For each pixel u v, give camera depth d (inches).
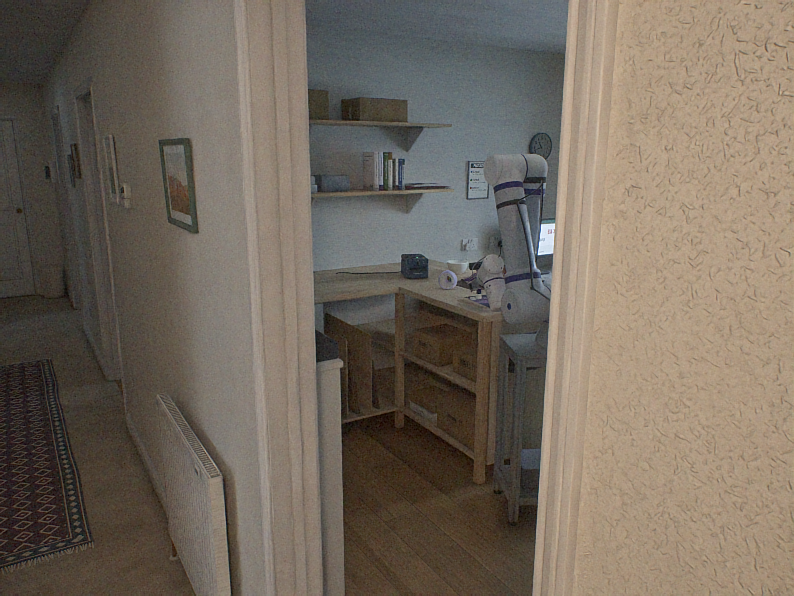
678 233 19.88
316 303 131.83
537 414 130.04
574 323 23.37
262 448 59.45
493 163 106.79
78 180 187.01
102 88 122.59
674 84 19.38
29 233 284.23
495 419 123.86
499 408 117.76
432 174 173.43
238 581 75.88
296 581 62.90
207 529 73.95
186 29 65.94
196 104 66.15
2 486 124.26
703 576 20.61
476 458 124.89
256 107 51.77
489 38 164.26
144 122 91.09
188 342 83.66
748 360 18.43
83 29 136.07
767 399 18.09
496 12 133.67
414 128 163.06
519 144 187.59
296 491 60.75
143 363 120.30
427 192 159.66
